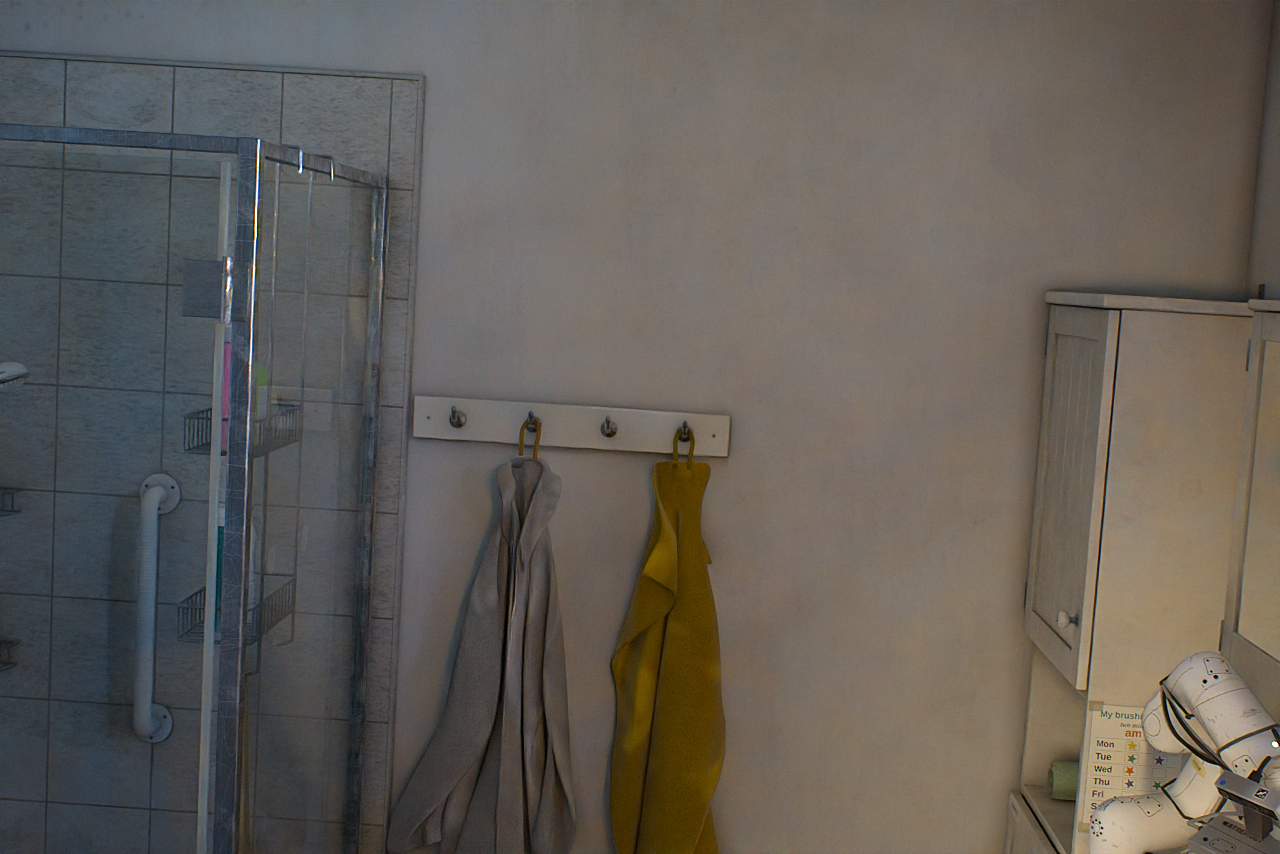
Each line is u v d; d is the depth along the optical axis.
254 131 2.986
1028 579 2.997
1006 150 2.955
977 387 2.997
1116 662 2.584
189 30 2.980
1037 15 2.931
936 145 2.958
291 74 2.973
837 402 3.008
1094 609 2.584
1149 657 2.582
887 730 3.062
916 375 2.998
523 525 2.899
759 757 3.075
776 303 2.994
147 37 2.984
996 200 2.964
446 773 2.925
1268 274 2.851
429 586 3.063
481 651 2.916
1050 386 2.921
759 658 3.057
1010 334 2.986
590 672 3.069
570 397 3.022
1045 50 2.937
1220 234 2.958
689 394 3.015
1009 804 3.038
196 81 2.980
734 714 3.068
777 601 3.046
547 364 3.017
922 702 3.055
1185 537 2.562
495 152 2.984
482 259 3.003
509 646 2.887
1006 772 3.063
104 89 2.987
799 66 2.953
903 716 3.059
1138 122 2.943
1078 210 2.961
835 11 2.942
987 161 2.958
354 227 2.761
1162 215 2.958
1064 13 2.929
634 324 3.006
